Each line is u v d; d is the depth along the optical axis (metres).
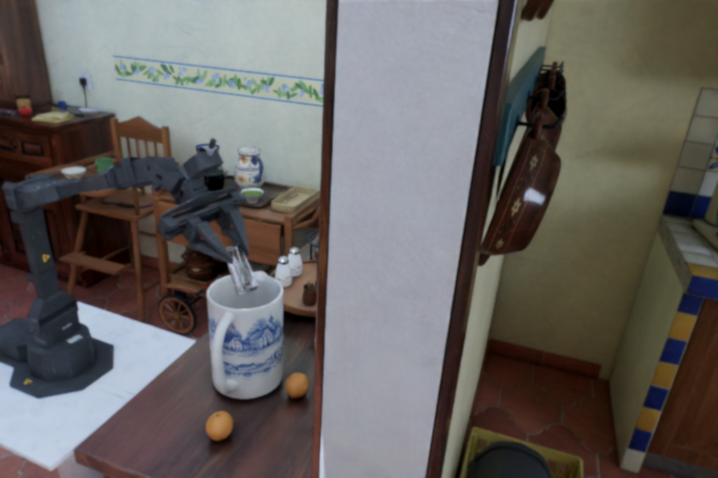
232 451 0.961
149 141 2.814
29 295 2.998
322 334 0.630
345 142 0.525
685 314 1.805
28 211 1.047
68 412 1.082
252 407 1.066
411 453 0.648
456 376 0.614
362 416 0.652
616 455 2.179
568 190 2.353
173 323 2.837
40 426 1.043
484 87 0.462
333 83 0.510
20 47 2.891
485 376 2.601
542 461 1.515
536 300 2.597
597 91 2.169
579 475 1.837
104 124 2.991
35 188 0.996
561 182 2.350
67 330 1.175
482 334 1.747
